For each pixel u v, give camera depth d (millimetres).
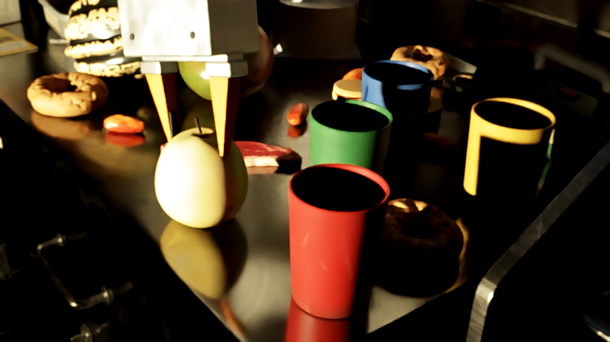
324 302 515
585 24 870
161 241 602
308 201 539
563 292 478
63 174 705
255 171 718
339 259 493
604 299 441
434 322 566
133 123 774
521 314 451
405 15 1071
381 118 635
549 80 796
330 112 645
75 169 704
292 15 990
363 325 520
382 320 526
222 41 540
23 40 1020
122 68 838
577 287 489
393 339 537
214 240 607
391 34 1101
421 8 1042
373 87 696
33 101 806
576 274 479
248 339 502
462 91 895
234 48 548
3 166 1000
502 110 668
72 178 694
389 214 605
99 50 825
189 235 612
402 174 727
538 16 898
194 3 534
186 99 871
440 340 584
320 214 476
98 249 759
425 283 568
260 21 1106
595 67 715
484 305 421
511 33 930
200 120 819
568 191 439
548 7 903
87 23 826
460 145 793
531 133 604
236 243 605
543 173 743
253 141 778
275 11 1018
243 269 573
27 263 1041
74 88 839
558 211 433
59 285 783
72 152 735
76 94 799
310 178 531
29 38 1038
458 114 869
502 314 434
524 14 909
